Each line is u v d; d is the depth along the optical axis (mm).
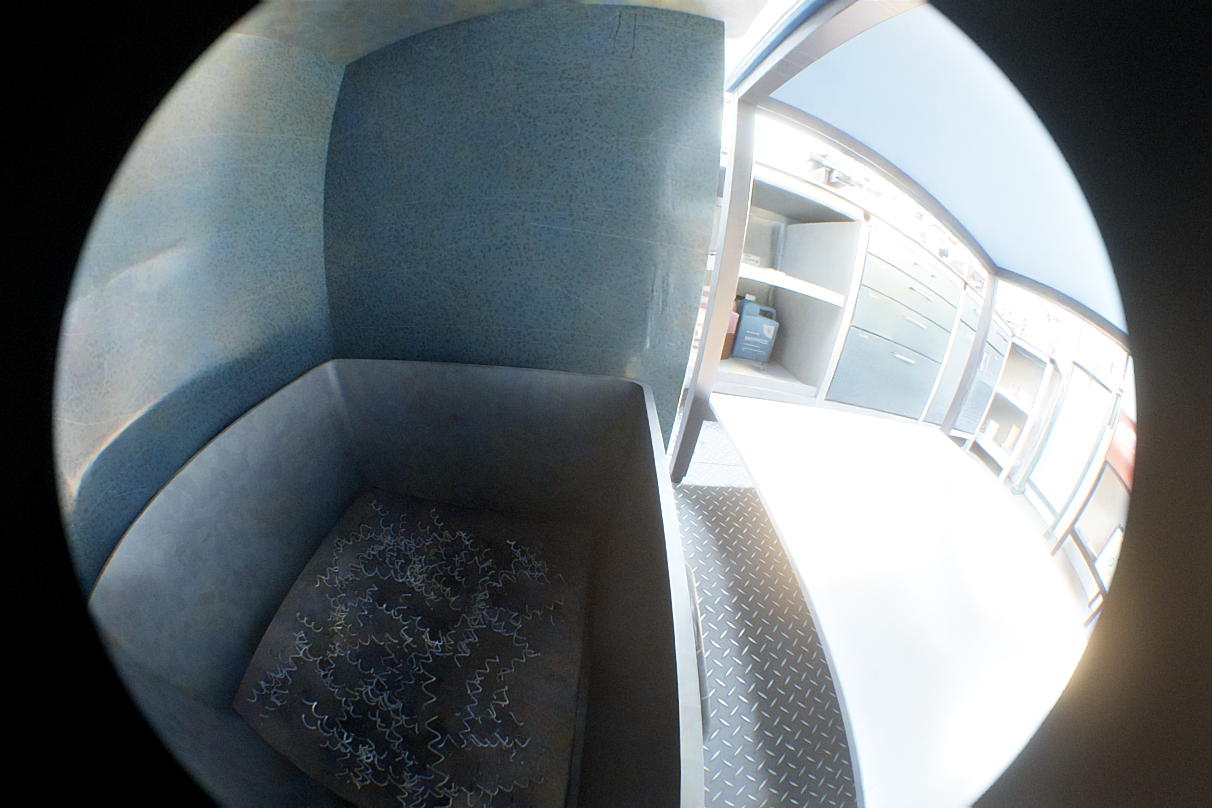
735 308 1224
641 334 287
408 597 226
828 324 936
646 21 112
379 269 260
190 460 102
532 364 310
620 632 180
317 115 127
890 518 329
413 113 169
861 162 334
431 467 341
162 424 77
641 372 307
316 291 253
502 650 202
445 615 220
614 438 303
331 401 289
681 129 182
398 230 239
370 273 262
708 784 191
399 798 67
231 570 127
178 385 93
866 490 390
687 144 190
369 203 220
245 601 133
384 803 58
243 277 144
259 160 96
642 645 123
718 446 900
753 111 315
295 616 165
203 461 116
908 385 910
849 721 115
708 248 239
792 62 151
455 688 165
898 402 957
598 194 223
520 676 185
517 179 217
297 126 113
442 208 230
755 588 484
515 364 311
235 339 155
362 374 286
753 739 242
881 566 258
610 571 290
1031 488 508
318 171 180
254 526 168
